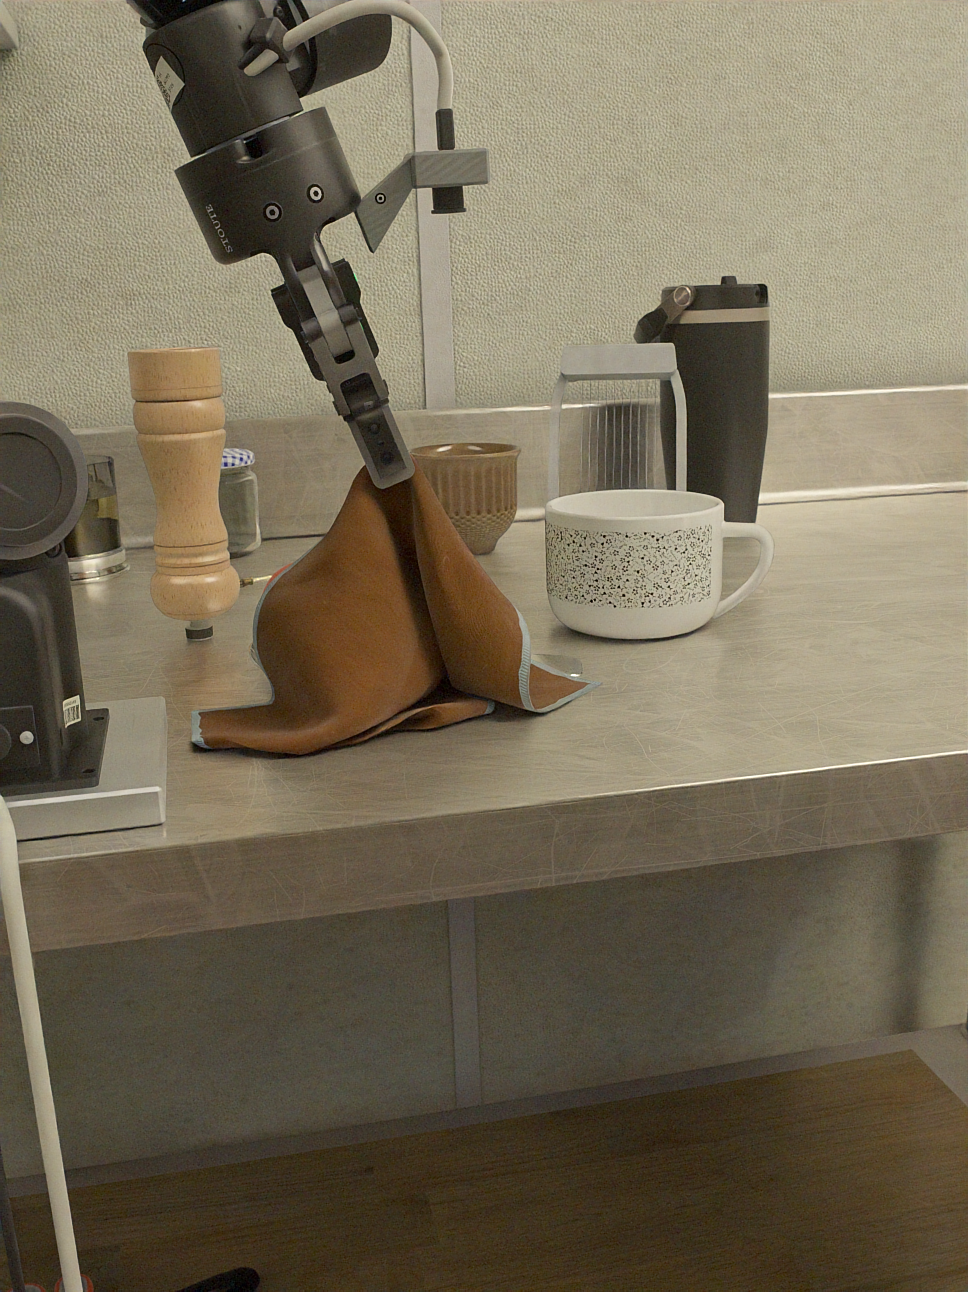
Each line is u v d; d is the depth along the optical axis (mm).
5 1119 1271
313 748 582
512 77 1124
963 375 1293
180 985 1276
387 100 1106
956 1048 1393
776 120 1185
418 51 1099
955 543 1015
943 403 1261
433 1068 1364
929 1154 1221
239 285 1119
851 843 562
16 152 1053
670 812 538
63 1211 487
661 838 541
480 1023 1362
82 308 1096
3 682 492
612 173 1165
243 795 540
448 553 620
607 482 1206
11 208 1063
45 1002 1249
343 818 513
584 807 529
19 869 483
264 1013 1304
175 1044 1291
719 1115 1294
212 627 799
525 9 1112
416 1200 1185
